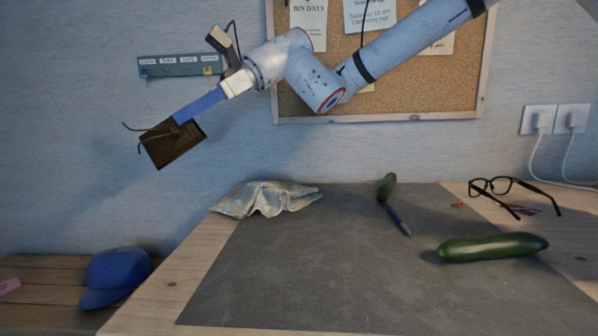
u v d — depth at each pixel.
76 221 1.045
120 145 0.948
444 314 0.345
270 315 0.355
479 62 0.768
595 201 0.663
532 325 0.324
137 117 0.916
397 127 0.844
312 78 0.541
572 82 0.768
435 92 0.798
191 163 0.940
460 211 0.635
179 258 0.494
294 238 0.544
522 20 0.742
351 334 0.324
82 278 0.923
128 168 0.967
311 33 0.788
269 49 0.543
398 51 0.551
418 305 0.362
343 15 0.770
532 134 0.813
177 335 0.332
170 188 0.971
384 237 0.534
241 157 0.917
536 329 0.319
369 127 0.852
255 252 0.501
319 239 0.537
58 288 0.877
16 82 0.925
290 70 0.556
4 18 0.874
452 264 0.444
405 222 0.592
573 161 0.821
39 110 0.943
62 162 0.986
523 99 0.791
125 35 0.851
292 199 0.738
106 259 0.835
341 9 0.767
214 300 0.385
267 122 0.879
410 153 0.861
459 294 0.378
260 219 0.635
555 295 0.369
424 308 0.356
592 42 0.739
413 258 0.464
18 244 1.100
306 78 0.544
